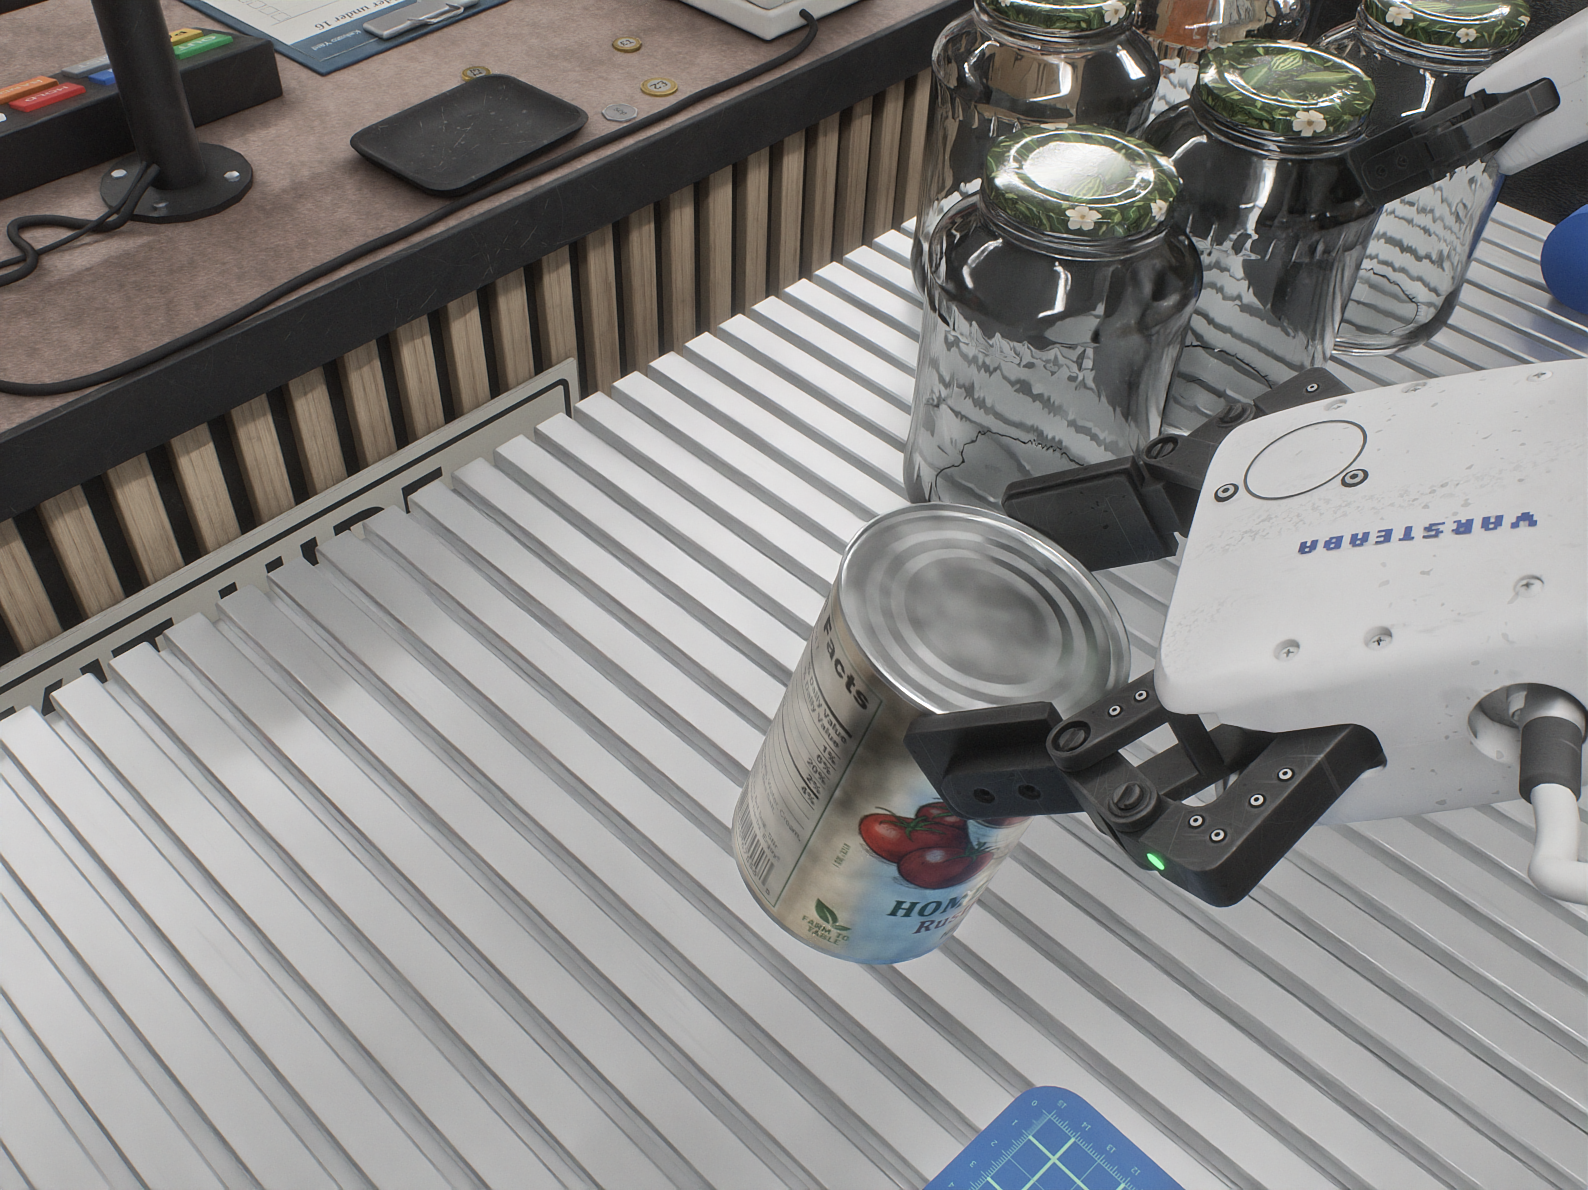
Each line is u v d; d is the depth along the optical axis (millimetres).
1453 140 659
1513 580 282
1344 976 666
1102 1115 614
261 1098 609
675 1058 638
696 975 659
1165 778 336
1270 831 295
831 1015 657
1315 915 688
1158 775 338
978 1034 640
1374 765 313
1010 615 393
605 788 725
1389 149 714
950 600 390
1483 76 674
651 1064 625
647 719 756
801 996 663
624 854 698
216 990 642
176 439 941
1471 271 1077
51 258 965
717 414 936
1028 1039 639
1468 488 304
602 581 825
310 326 952
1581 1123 629
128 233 988
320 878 683
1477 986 676
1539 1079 635
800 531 859
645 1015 641
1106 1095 622
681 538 856
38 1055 631
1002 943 672
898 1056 631
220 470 979
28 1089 608
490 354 1129
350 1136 599
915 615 382
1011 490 413
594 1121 607
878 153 1347
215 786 729
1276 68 810
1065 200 704
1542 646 275
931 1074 626
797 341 995
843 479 892
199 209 1000
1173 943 675
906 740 358
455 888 682
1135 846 311
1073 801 339
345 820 709
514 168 1064
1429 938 682
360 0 1236
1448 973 669
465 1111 608
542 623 817
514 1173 590
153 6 936
